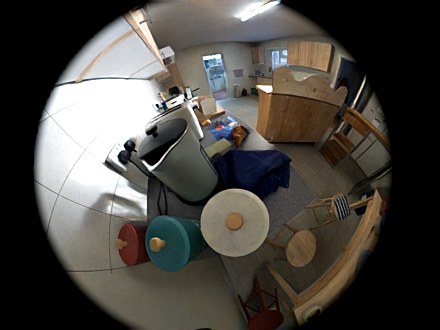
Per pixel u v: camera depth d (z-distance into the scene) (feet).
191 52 5.140
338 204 1.136
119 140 0.788
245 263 2.201
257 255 2.266
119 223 0.543
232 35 3.239
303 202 0.641
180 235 0.391
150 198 1.101
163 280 0.541
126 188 0.820
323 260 1.071
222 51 5.622
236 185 0.795
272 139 4.111
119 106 0.896
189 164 0.523
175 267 0.291
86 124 0.364
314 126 2.764
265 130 3.763
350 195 1.645
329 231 1.583
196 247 0.417
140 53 0.492
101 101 0.520
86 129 0.372
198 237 0.484
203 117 1.871
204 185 0.719
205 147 1.377
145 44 0.363
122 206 0.669
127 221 0.644
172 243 0.371
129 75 0.949
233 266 2.229
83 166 0.342
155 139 0.426
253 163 0.779
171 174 0.481
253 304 1.050
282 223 0.619
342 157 2.147
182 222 0.458
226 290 1.352
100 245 0.260
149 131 0.377
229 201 0.441
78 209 0.216
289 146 4.390
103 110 0.581
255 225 0.348
